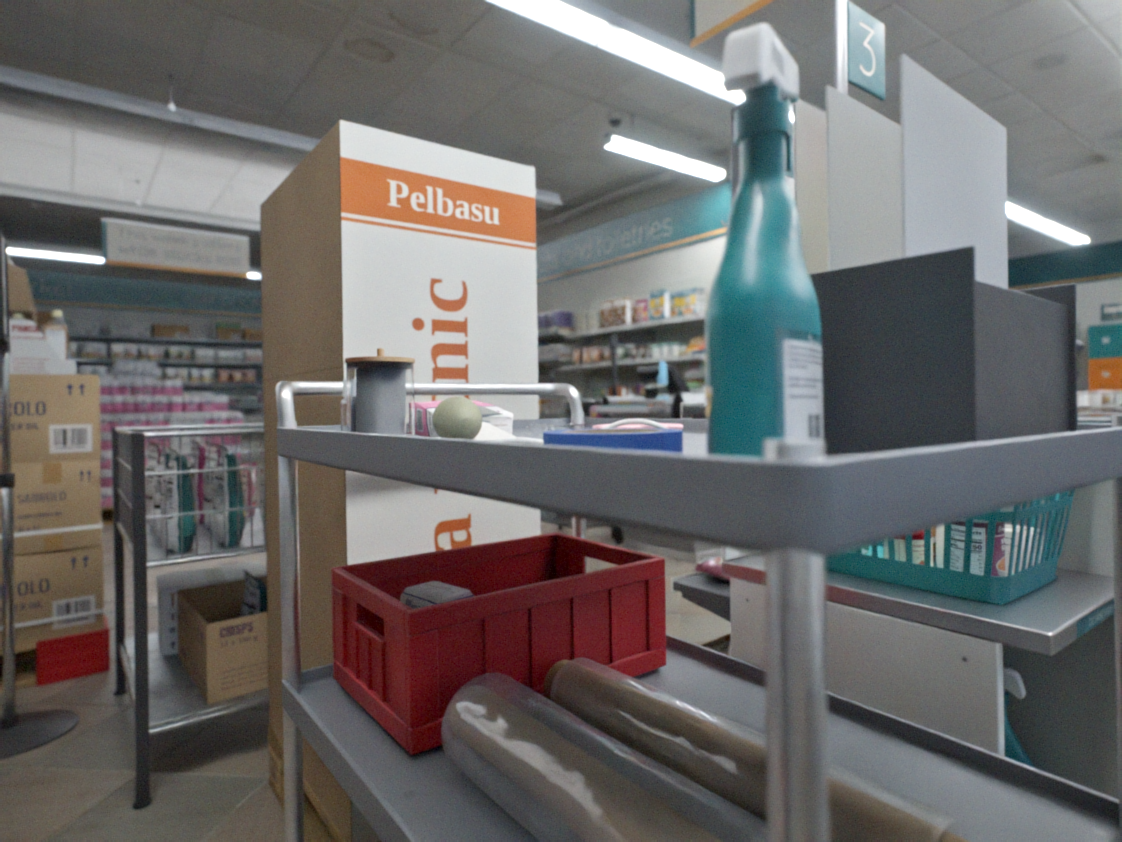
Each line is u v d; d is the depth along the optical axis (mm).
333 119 5193
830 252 533
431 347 1227
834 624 1027
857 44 1483
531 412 1362
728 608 1526
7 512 1856
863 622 990
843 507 279
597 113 5159
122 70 4413
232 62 4319
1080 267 8685
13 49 4164
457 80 4597
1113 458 518
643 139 5681
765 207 381
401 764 741
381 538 1167
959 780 694
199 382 10011
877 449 493
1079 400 6719
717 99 4945
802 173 560
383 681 817
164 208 6602
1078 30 4111
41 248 8026
